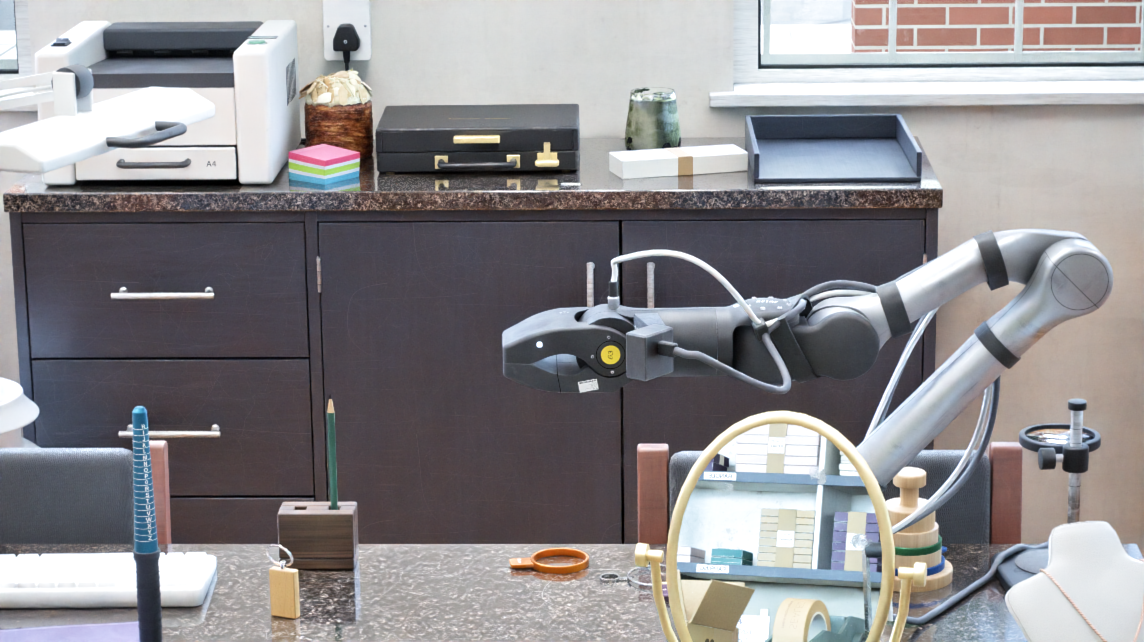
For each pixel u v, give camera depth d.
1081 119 4.507
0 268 4.632
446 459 4.229
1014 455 3.017
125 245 4.163
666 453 3.029
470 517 4.251
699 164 4.209
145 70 4.178
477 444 4.222
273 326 4.187
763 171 4.192
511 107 4.390
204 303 4.181
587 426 4.208
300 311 4.179
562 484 4.233
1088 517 4.674
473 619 2.774
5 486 3.064
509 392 4.199
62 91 2.640
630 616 2.776
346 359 4.195
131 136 2.637
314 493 4.646
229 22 4.426
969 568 2.904
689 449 4.212
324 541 2.917
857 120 4.442
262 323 4.186
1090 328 4.592
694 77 4.512
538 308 4.165
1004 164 4.529
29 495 3.064
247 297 4.177
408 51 4.518
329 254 4.156
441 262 4.153
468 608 2.805
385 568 2.927
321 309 4.193
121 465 3.055
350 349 4.191
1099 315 4.586
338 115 4.328
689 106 4.524
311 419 4.226
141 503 2.668
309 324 4.184
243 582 2.889
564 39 4.504
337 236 4.149
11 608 2.819
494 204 4.116
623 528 4.676
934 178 4.159
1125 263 4.563
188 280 4.173
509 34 4.505
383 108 4.542
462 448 4.224
